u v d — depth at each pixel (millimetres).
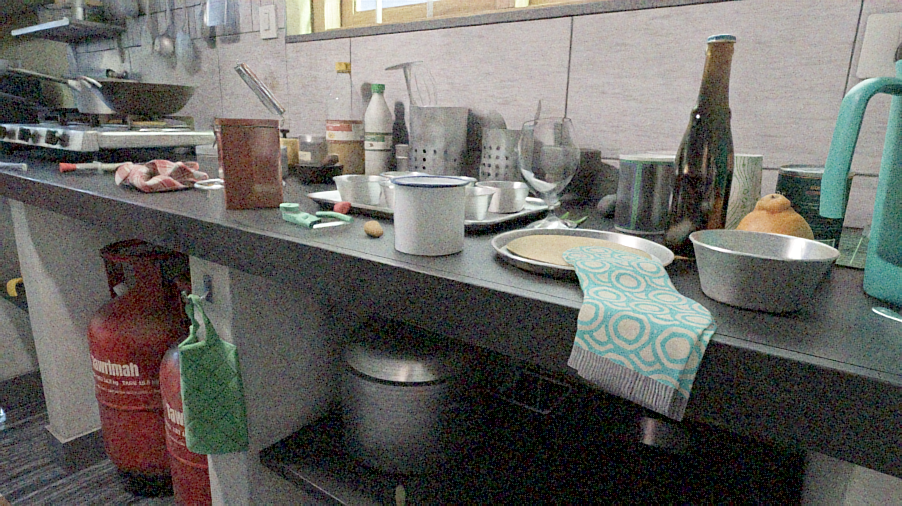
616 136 976
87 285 1388
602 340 396
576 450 848
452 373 807
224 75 1657
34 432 1604
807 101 799
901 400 305
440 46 1166
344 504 756
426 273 502
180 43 1690
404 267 517
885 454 314
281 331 866
